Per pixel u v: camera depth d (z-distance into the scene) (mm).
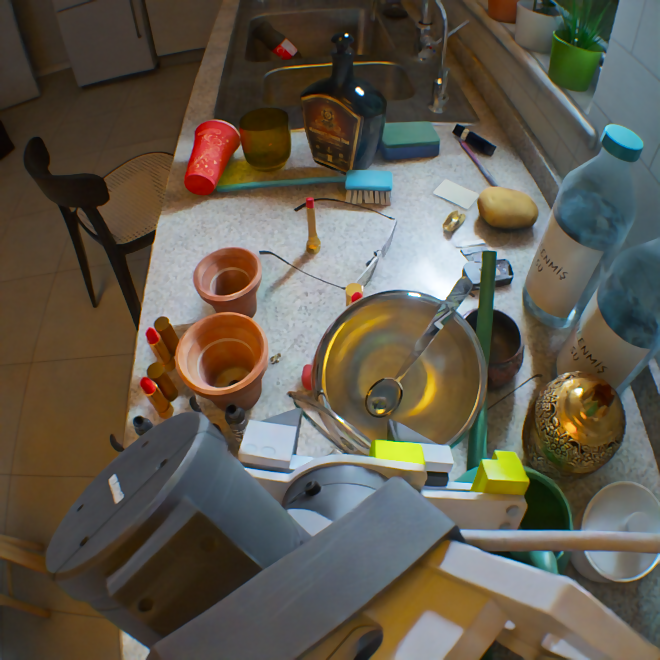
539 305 563
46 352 1632
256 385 494
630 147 376
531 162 741
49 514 1288
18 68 2646
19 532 1242
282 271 634
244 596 76
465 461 488
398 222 683
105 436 1450
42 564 1051
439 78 802
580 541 108
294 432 225
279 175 748
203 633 70
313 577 79
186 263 647
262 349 473
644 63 413
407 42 1053
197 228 685
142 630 85
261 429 224
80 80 2751
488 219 650
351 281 623
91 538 86
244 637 70
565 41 604
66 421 1476
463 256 646
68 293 1791
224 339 509
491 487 203
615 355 414
